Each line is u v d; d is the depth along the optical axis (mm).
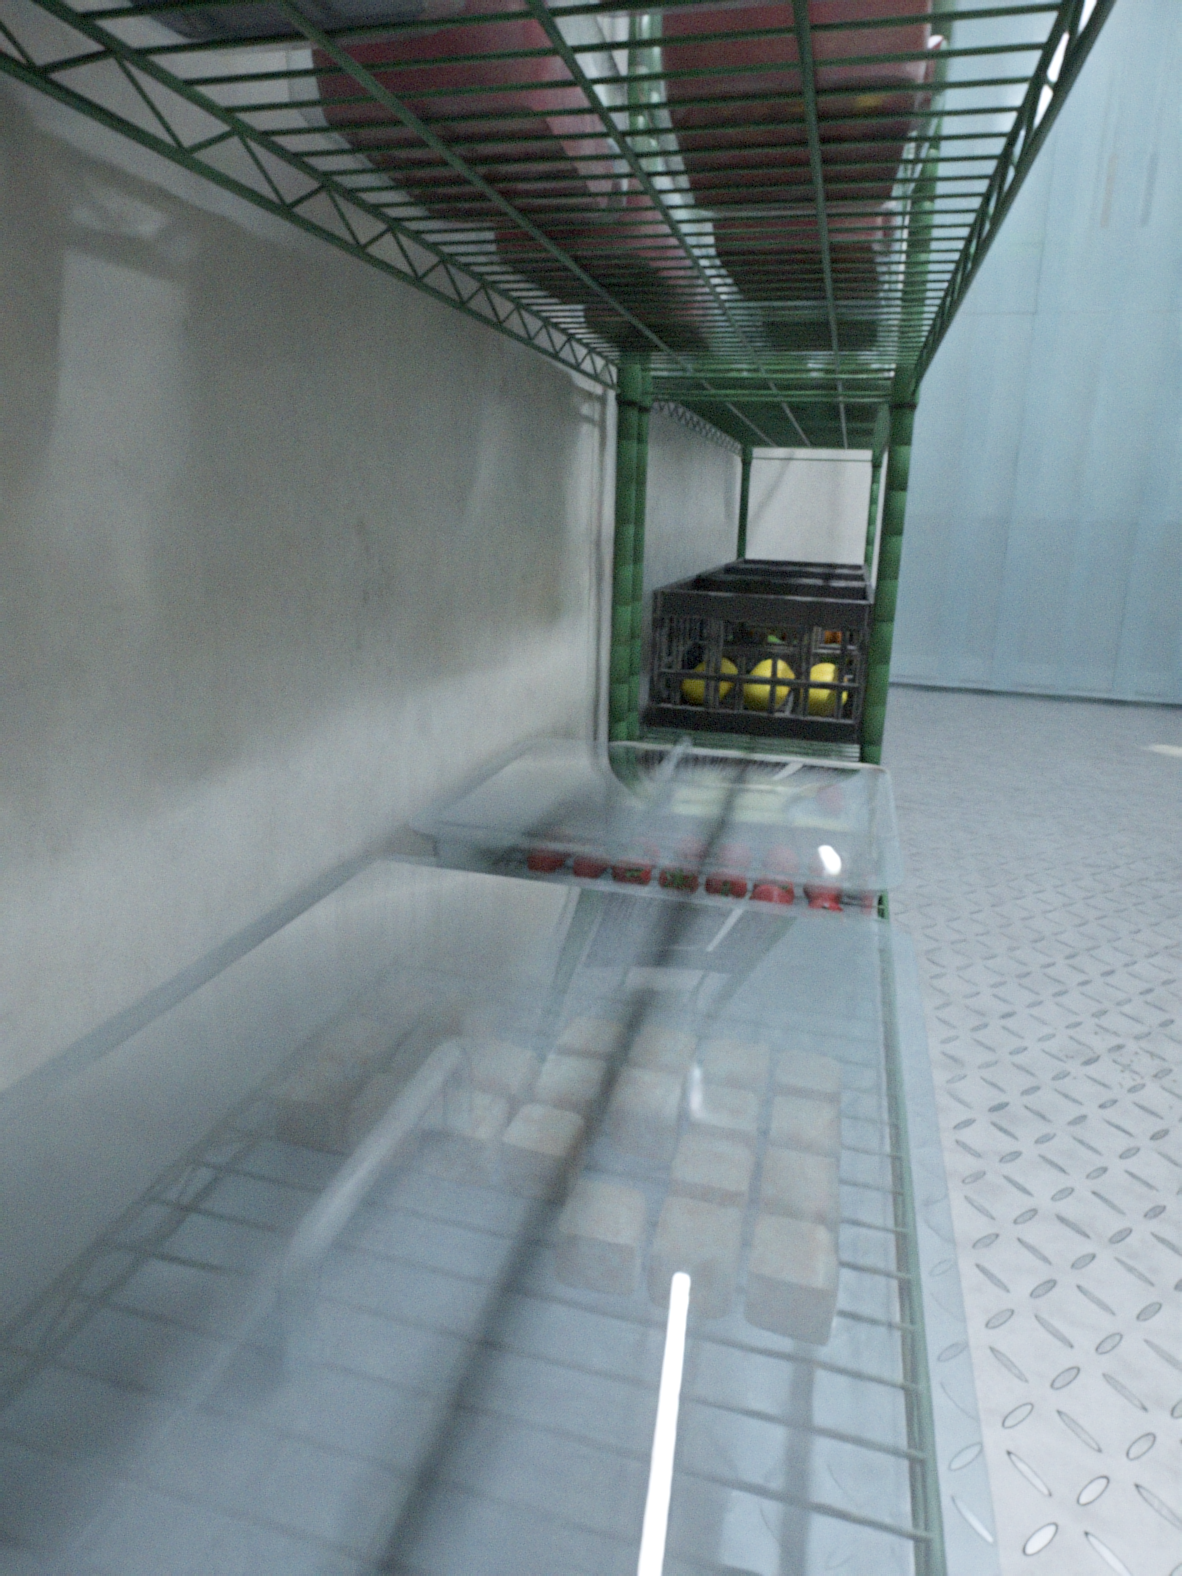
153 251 385
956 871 1214
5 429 325
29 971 355
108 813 387
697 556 1828
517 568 843
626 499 1082
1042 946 1004
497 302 744
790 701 1453
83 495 360
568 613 1010
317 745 541
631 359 996
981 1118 710
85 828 376
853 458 2446
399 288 588
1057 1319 531
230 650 456
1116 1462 451
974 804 1505
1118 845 1331
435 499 666
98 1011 391
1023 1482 440
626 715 1150
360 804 597
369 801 609
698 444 1728
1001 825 1404
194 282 410
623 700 1140
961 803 1508
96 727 377
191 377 413
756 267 600
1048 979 931
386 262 525
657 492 1408
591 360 939
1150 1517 426
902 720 2115
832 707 1328
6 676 334
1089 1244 587
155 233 385
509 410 790
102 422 366
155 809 414
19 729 341
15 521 332
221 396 433
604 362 1062
